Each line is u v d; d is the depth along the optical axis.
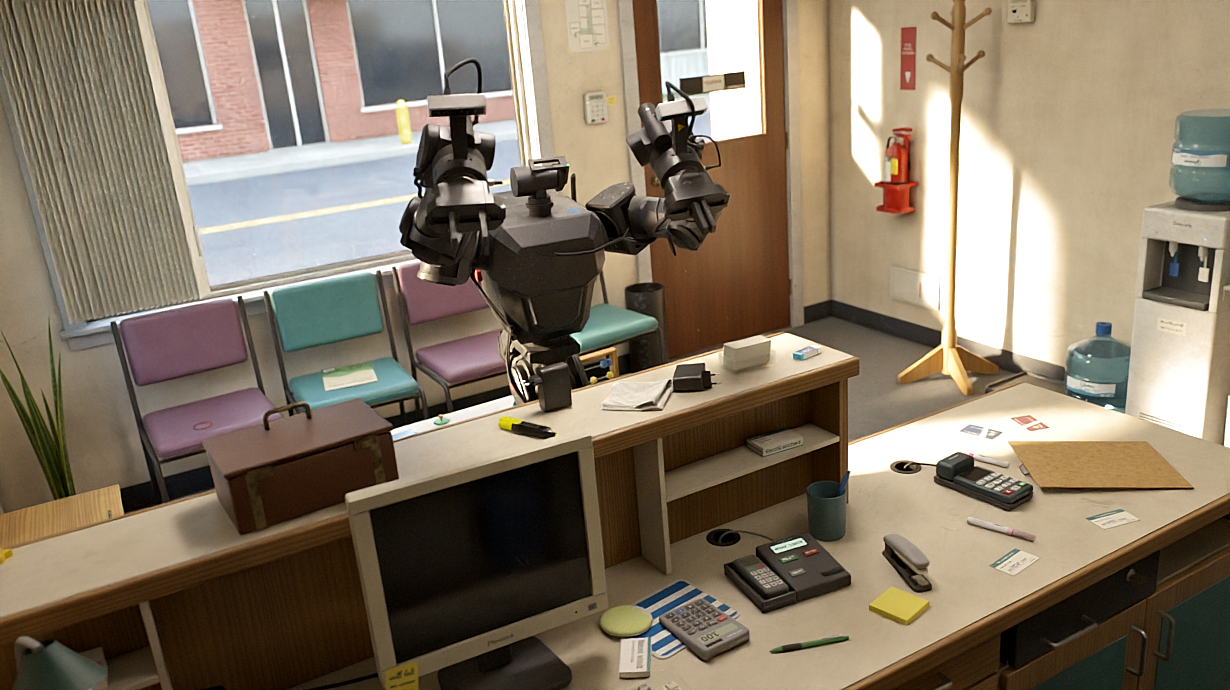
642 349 4.940
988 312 4.798
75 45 3.474
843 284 5.671
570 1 4.522
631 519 1.956
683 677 1.615
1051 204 4.354
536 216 2.201
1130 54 3.888
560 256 2.190
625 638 1.729
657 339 4.930
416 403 4.423
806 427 2.119
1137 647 2.024
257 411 3.738
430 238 1.828
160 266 3.796
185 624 1.554
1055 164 4.291
